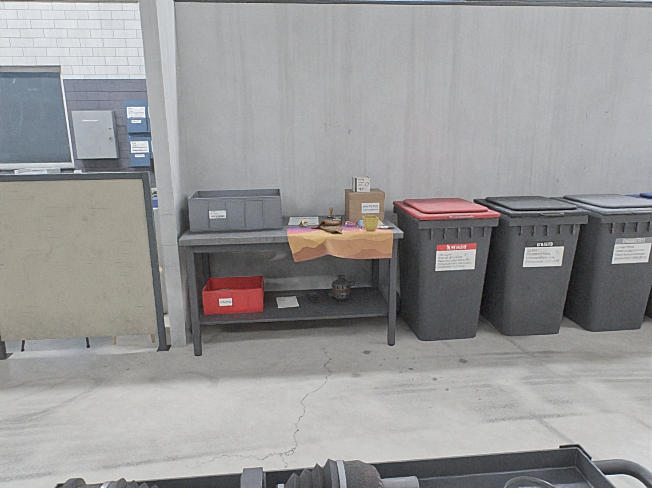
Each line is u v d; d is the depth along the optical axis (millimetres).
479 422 2414
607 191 3905
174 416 2496
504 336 3393
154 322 3198
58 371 2977
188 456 2190
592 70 3660
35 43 5565
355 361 3058
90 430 2388
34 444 2287
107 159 5944
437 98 3598
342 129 3585
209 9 3306
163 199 3042
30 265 3031
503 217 3213
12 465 2145
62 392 2737
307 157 3609
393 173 3701
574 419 2430
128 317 3173
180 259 3189
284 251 3764
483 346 3244
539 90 3658
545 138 3751
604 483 791
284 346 3279
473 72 3578
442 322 3300
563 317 3714
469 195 3801
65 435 2351
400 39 3473
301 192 3667
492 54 3561
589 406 2540
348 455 2184
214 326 3625
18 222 2963
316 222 3389
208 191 3468
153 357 3144
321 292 3686
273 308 3372
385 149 3651
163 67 2895
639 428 2352
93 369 2996
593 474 819
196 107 3449
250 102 3476
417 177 3726
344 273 3854
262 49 3400
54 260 3039
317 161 3623
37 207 2952
